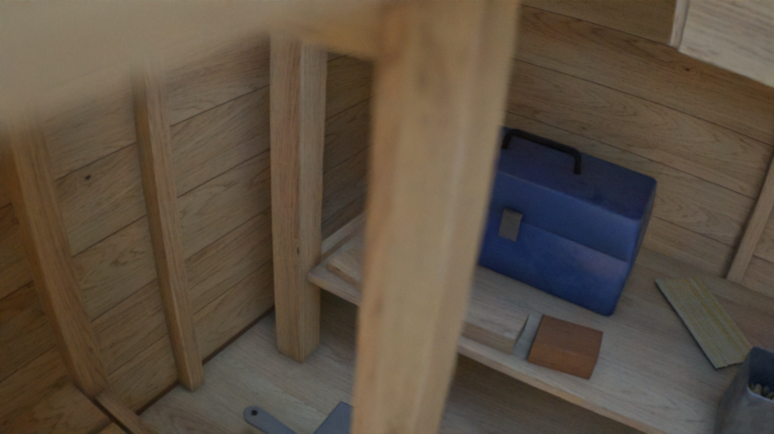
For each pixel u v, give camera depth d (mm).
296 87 844
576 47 1142
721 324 944
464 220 273
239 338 1169
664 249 1203
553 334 867
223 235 1029
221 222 1013
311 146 913
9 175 547
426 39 229
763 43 491
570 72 1171
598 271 944
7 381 693
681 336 930
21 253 671
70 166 704
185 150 882
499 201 1001
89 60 58
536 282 1022
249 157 1020
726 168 1056
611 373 856
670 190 1146
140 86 737
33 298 707
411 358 309
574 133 1223
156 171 799
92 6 55
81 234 754
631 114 1133
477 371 1138
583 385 835
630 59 1088
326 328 1217
